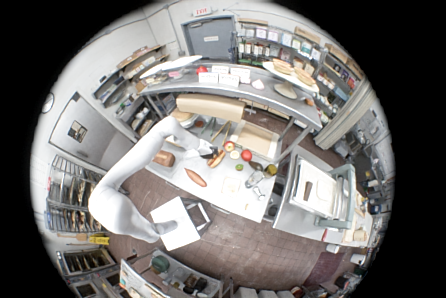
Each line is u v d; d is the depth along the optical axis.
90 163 1.135
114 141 1.574
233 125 0.795
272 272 1.044
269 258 1.147
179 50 1.115
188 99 0.454
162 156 0.690
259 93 0.281
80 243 0.687
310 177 0.513
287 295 0.607
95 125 0.981
